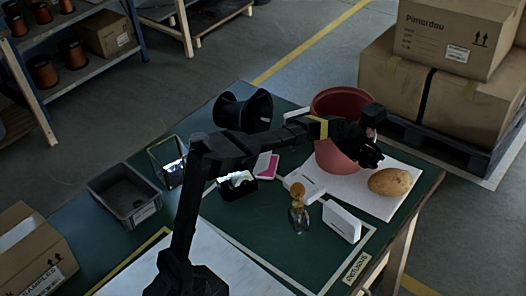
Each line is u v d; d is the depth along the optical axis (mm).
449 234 2037
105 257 1191
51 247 1060
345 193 1277
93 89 3101
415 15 2106
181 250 914
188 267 934
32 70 2806
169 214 1277
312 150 1414
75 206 1328
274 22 3560
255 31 3483
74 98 3043
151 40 3518
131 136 2710
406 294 1849
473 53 2036
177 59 3287
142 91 3035
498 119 2067
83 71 3012
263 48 3297
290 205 1265
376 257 1124
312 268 1117
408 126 2390
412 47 2214
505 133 2268
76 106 2976
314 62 3113
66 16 2761
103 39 3012
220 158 803
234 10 3527
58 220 1295
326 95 1307
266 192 1306
